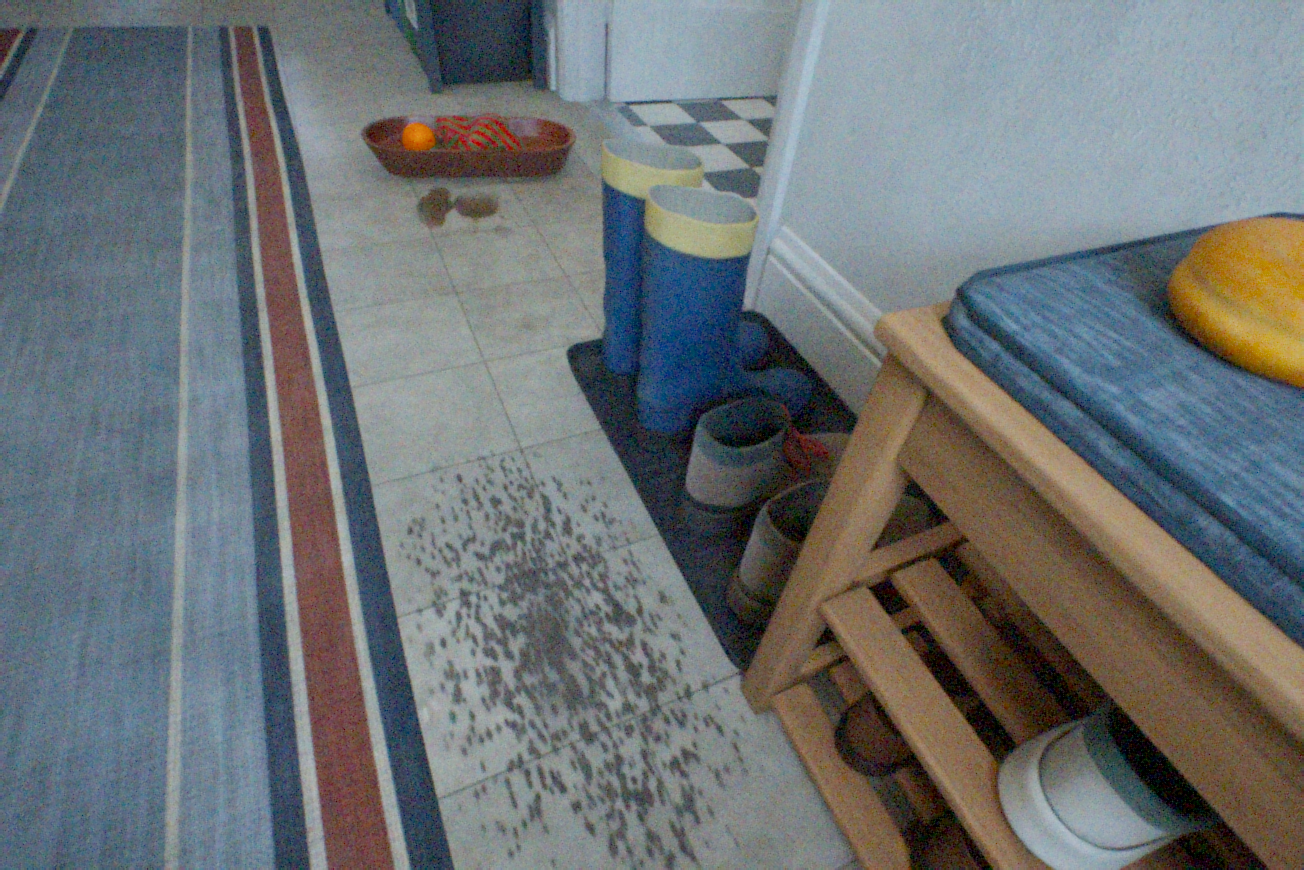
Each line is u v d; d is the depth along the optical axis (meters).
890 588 0.758
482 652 0.665
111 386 0.858
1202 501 0.221
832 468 0.806
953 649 0.461
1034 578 0.293
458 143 1.345
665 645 0.692
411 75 1.783
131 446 0.793
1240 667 0.208
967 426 0.306
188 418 0.834
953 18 0.667
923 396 0.325
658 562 0.764
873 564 0.520
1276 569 0.209
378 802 0.556
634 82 1.765
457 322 1.040
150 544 0.704
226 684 0.610
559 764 0.598
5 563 0.670
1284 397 0.256
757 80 1.901
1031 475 0.262
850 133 0.842
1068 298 0.297
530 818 0.564
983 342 0.289
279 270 1.080
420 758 0.585
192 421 0.831
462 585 0.715
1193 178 0.514
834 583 0.464
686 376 0.783
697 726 0.636
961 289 0.300
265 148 1.382
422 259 1.155
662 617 0.715
